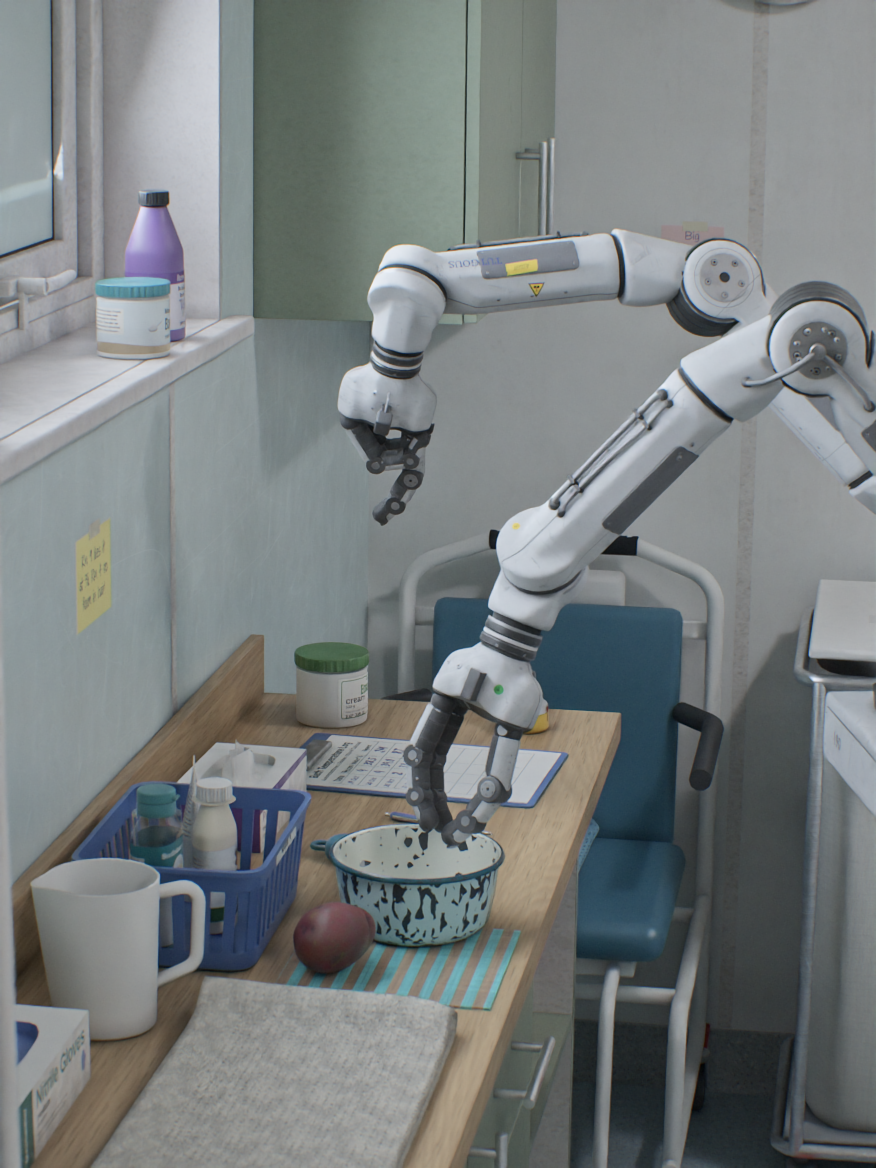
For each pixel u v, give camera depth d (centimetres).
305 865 300.6
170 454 324.0
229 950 267.6
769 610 444.4
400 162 354.9
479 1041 252.5
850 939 404.6
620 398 440.9
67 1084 235.3
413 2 350.0
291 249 359.9
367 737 348.4
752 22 424.1
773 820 452.1
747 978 458.9
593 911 403.8
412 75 352.2
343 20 352.1
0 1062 139.3
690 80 427.8
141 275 322.4
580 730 353.6
